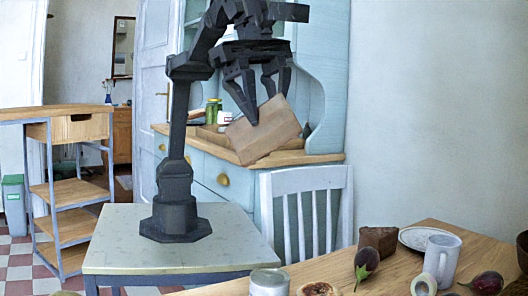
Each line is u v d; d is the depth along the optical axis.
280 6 0.488
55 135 1.869
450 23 1.099
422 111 1.235
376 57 1.402
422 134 1.240
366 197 1.483
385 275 0.774
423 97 1.227
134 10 4.945
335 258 0.866
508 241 0.943
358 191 1.521
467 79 1.066
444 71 1.142
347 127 1.562
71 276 2.054
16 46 2.503
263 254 0.890
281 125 0.560
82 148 4.819
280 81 0.583
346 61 1.498
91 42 4.672
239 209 1.219
